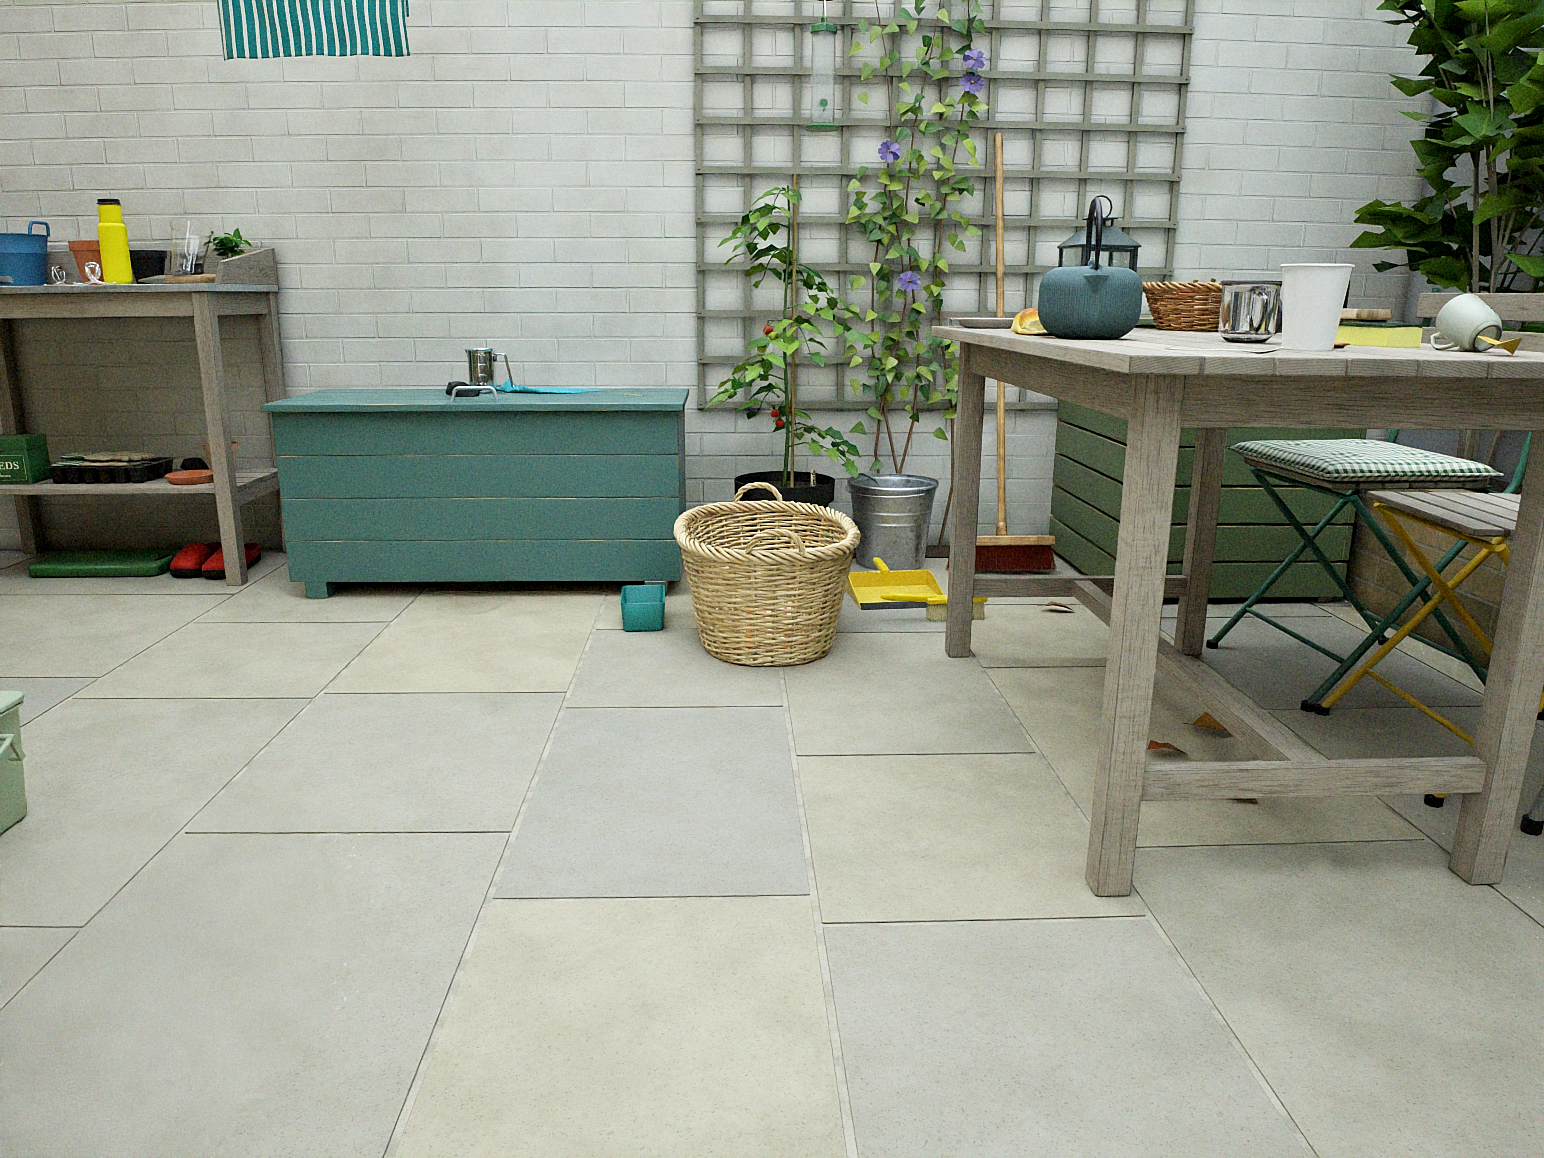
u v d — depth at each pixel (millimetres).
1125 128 3169
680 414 2925
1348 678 2086
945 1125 1047
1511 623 1392
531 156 3157
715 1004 1230
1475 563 2006
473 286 3248
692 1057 1142
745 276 3255
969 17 3066
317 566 2853
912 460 3438
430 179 3163
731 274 3267
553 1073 1116
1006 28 3109
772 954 1326
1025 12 3099
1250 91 3177
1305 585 2852
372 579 2868
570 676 2300
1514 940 1343
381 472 2794
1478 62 2483
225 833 1617
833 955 1325
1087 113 3164
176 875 1489
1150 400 1276
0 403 3229
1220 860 1549
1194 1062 1133
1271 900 1443
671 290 3273
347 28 2440
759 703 2151
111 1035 1157
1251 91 3177
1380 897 1448
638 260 3246
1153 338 1732
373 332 3273
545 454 2805
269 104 3090
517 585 3021
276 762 1860
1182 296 2156
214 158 3123
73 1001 1213
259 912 1402
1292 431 2740
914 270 3257
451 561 2863
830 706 2137
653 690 2219
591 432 2787
